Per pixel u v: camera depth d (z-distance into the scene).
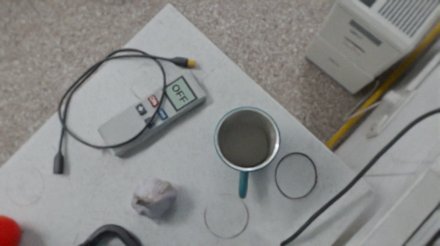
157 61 0.552
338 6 0.967
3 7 1.539
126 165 0.539
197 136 0.539
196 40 0.560
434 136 0.572
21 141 1.449
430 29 1.413
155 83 0.554
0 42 1.516
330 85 1.406
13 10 1.534
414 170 0.531
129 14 1.498
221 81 0.549
